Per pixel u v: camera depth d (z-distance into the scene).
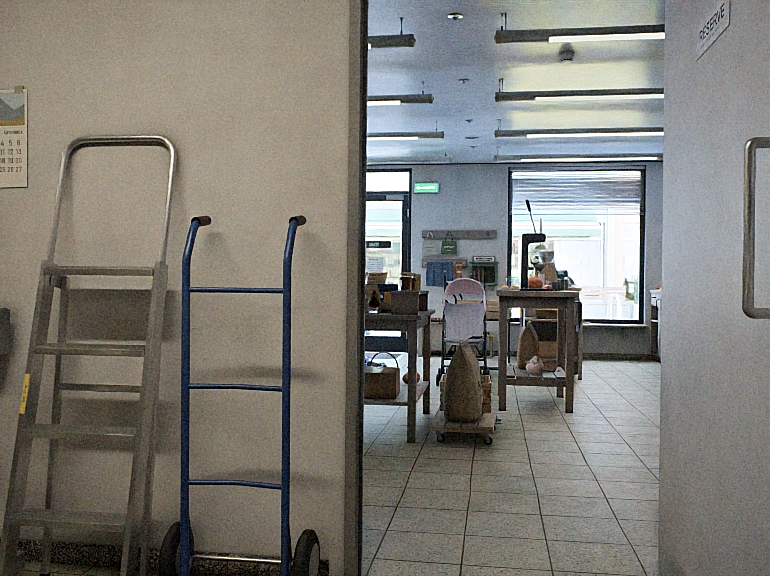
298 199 2.359
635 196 9.583
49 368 2.486
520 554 2.603
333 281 2.342
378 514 3.036
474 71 5.596
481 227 9.855
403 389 4.945
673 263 2.036
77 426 2.261
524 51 5.104
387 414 5.354
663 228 2.160
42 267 2.340
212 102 2.401
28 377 2.265
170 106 2.422
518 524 2.929
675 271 2.013
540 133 7.127
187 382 2.203
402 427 4.877
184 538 2.206
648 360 9.449
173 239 2.421
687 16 1.917
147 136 2.411
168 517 2.425
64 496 2.479
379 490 3.388
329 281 2.344
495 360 9.244
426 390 5.376
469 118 7.185
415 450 4.209
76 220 2.471
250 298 2.383
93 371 2.463
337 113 2.340
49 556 2.330
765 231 1.351
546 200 9.757
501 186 9.816
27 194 2.497
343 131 2.337
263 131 2.376
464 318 7.255
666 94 2.141
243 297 2.386
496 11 4.362
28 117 2.496
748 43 1.453
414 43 4.480
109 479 2.455
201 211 2.407
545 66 5.449
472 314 7.278
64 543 2.470
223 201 2.396
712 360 1.666
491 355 9.494
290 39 2.362
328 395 2.345
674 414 2.006
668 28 2.126
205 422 2.406
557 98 5.710
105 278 2.456
